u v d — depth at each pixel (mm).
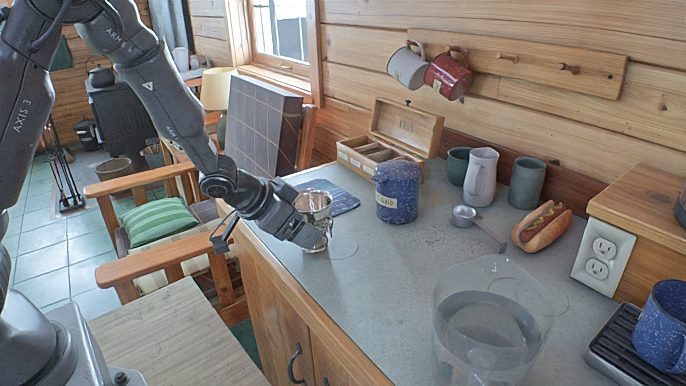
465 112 932
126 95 2913
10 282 1893
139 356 610
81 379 377
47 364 365
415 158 887
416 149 914
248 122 1519
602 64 624
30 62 284
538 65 724
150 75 373
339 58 1296
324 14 1291
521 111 806
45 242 2240
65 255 2122
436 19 916
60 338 396
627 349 433
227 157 529
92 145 3608
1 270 324
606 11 606
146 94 390
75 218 2499
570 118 722
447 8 880
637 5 563
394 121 982
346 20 1204
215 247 587
